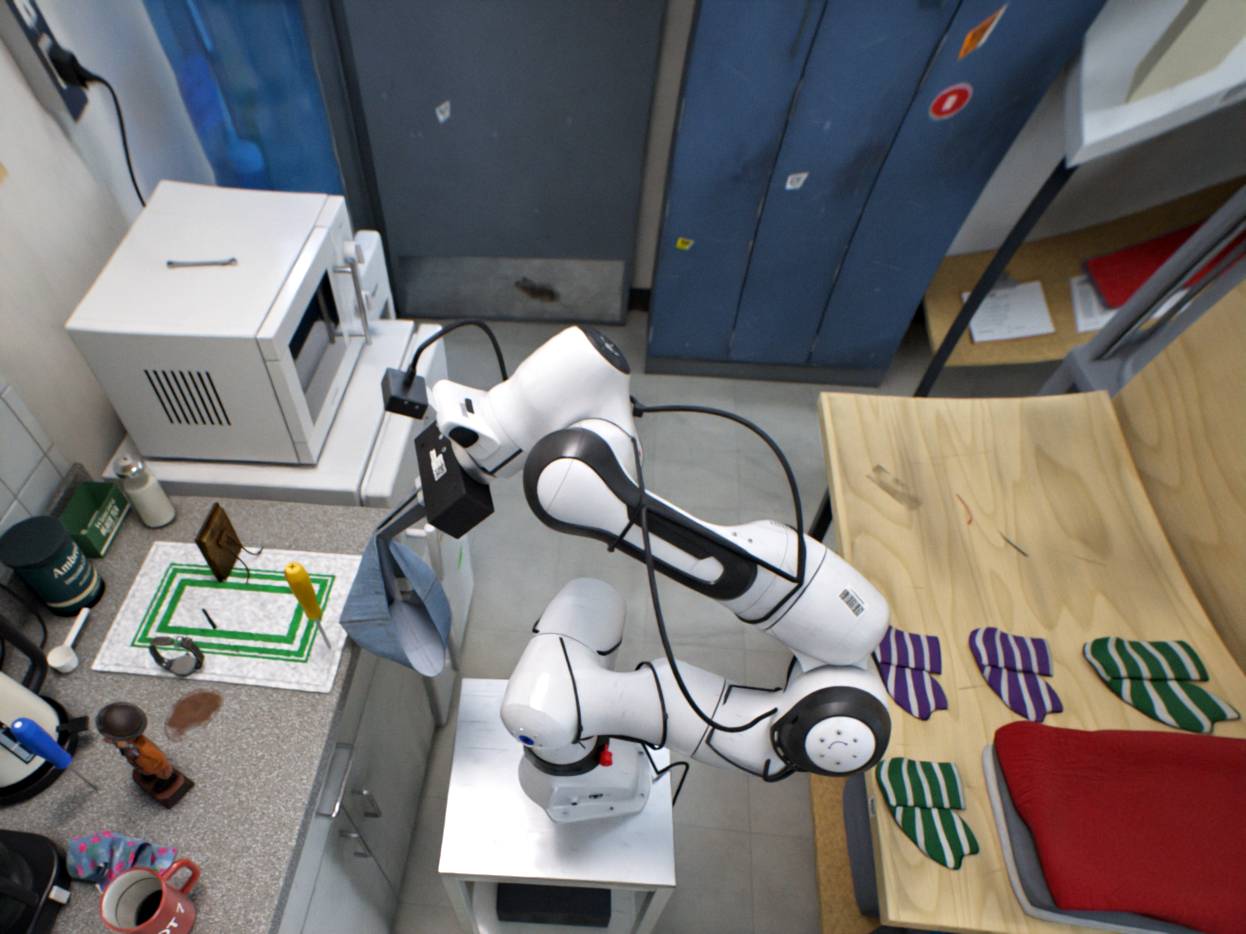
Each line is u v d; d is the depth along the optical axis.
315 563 1.247
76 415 1.336
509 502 2.582
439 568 1.538
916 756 1.136
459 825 1.182
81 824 1.024
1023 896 1.000
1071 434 1.481
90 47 1.406
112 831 1.016
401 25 2.395
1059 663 1.210
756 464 2.622
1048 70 2.138
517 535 2.501
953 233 2.354
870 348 2.663
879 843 1.071
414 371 0.724
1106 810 1.010
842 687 0.760
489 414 0.776
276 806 1.024
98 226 1.371
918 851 1.059
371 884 1.518
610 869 1.133
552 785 1.115
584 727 0.872
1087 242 2.698
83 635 1.197
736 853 1.895
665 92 2.513
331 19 2.453
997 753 1.069
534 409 0.752
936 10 2.052
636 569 2.398
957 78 2.124
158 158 1.535
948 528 1.374
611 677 0.862
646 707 0.863
